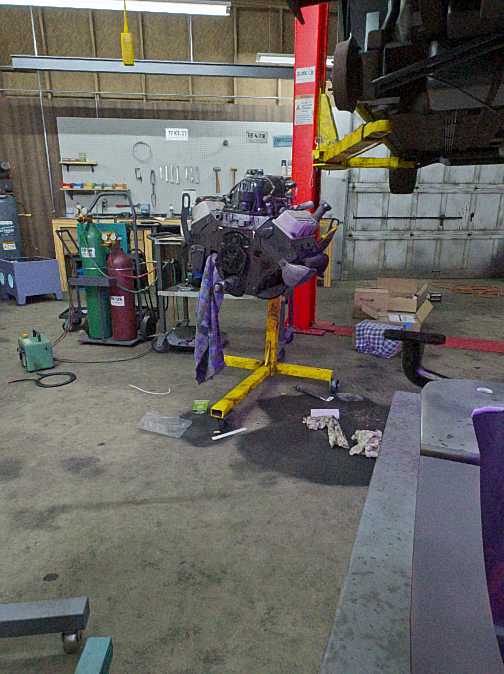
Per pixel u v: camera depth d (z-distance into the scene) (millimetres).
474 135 2983
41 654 1031
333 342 3522
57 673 988
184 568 1281
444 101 2037
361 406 2356
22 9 5485
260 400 2430
